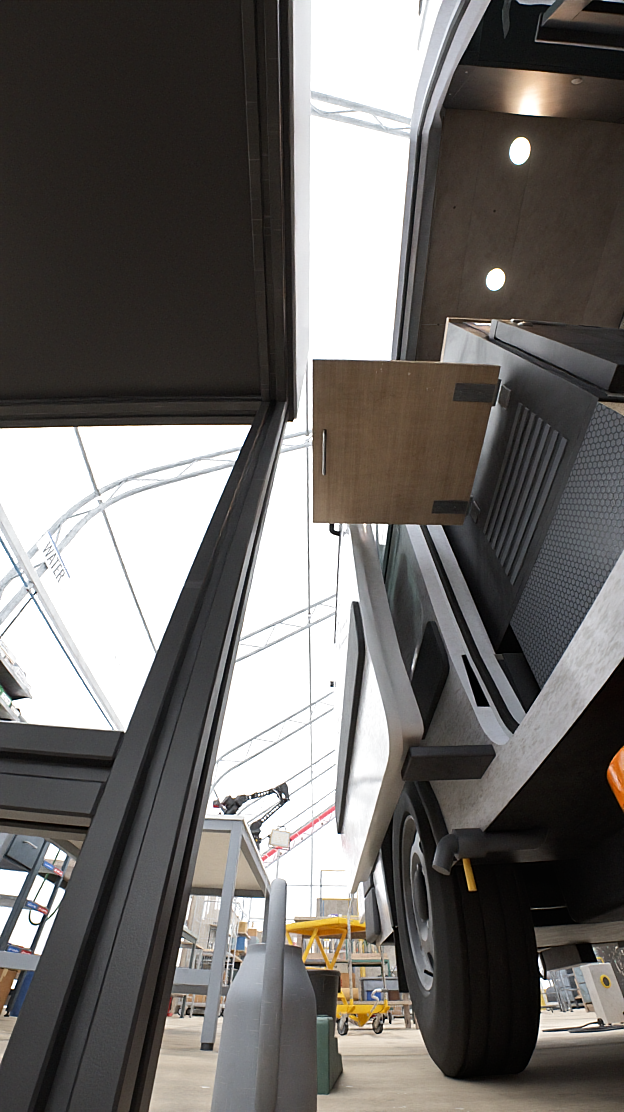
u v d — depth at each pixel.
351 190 4.492
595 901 0.738
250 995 0.453
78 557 4.312
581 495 0.576
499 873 0.860
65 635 3.572
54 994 0.128
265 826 13.223
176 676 0.256
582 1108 0.489
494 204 1.781
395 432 0.909
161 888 0.158
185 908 0.181
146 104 0.500
